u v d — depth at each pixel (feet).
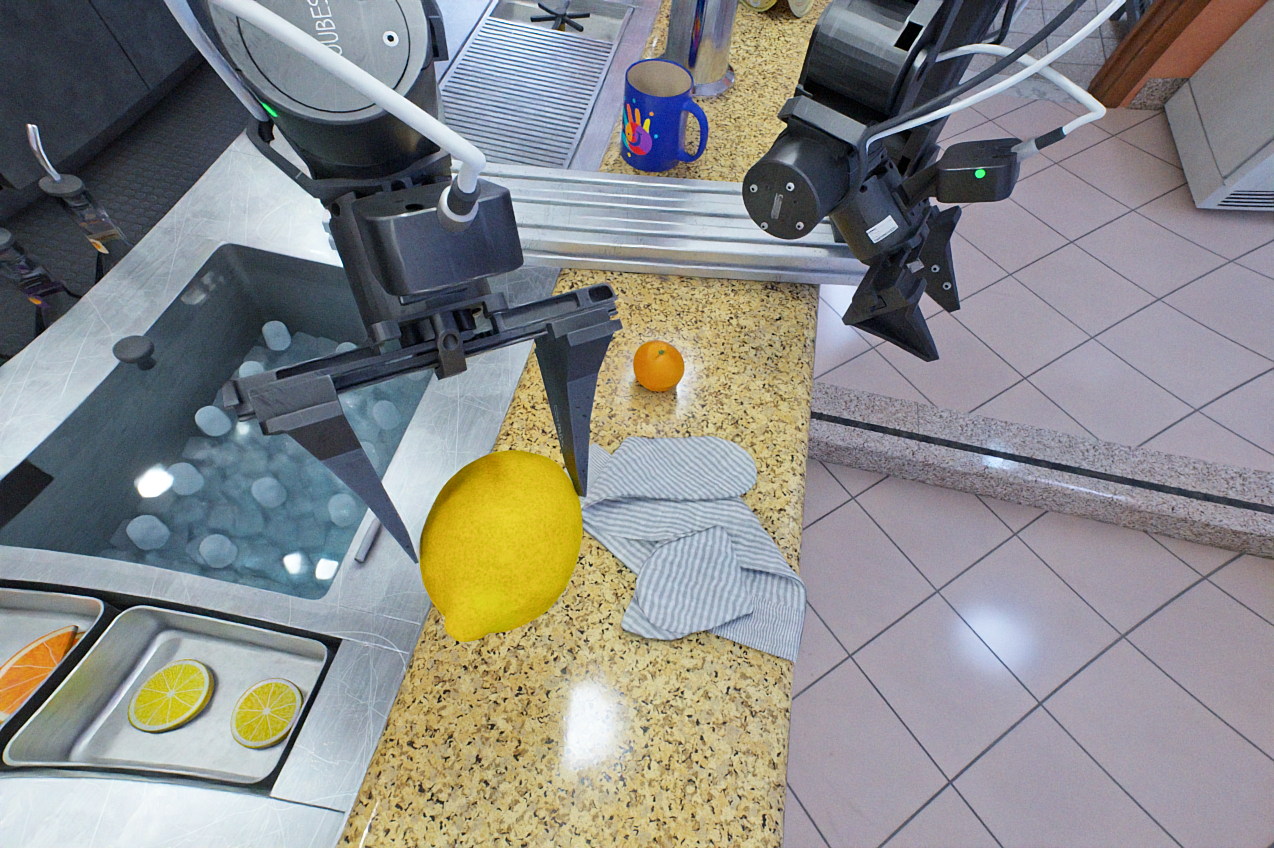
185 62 8.139
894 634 5.606
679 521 1.977
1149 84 9.036
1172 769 5.274
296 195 2.958
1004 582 5.936
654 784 1.642
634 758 1.669
